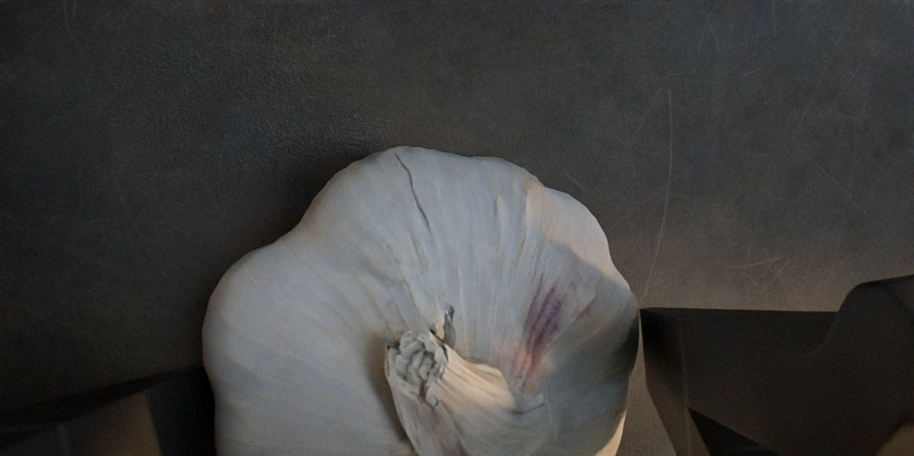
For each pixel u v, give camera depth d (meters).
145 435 0.113
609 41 0.166
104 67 0.141
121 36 0.141
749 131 0.175
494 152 0.160
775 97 0.177
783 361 0.093
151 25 0.143
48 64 0.138
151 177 0.143
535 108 0.162
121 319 0.142
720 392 0.111
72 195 0.140
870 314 0.076
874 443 0.077
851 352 0.080
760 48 0.175
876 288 0.075
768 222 0.177
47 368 0.139
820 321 0.106
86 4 0.140
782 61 0.177
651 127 0.169
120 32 0.141
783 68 0.177
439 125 0.157
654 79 0.169
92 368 0.141
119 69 0.141
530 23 0.162
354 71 0.152
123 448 0.108
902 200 0.186
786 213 0.178
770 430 0.098
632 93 0.168
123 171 0.142
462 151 0.158
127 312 0.142
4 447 0.086
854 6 0.182
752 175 0.175
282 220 0.149
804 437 0.090
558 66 0.163
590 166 0.165
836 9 0.180
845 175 0.182
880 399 0.076
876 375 0.076
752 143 0.175
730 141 0.174
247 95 0.147
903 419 0.073
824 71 0.180
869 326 0.077
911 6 0.186
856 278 0.183
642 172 0.168
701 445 0.119
